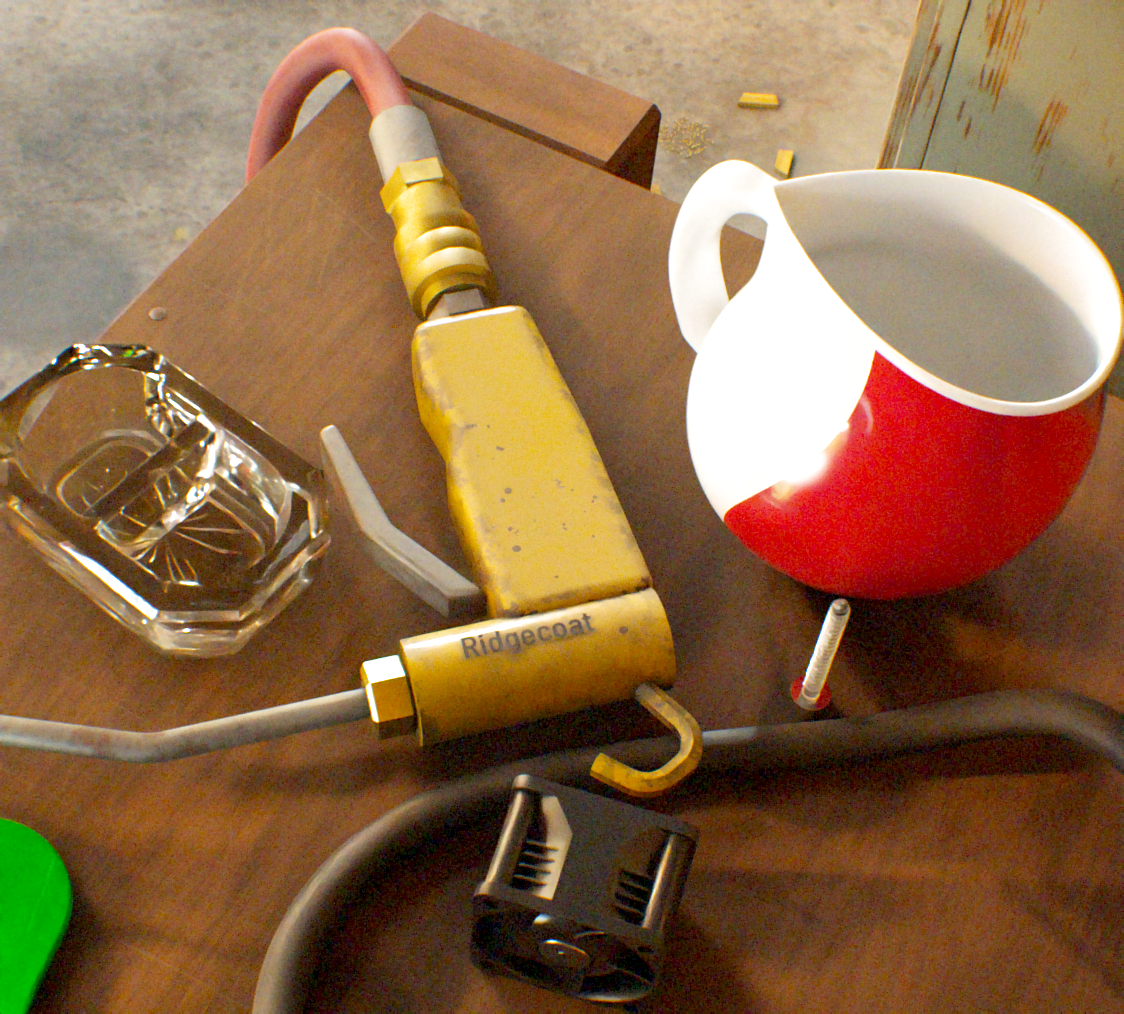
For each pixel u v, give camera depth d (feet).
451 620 1.404
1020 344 1.451
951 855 1.311
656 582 1.440
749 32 5.996
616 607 1.324
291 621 1.393
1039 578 1.468
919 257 1.438
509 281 1.626
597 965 1.175
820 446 1.266
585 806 1.169
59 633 1.371
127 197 5.325
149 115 5.549
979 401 1.181
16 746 1.272
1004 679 1.407
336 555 1.433
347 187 1.685
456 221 1.558
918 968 1.255
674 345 1.593
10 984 1.182
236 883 1.259
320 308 1.591
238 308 1.584
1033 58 3.563
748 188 1.308
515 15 5.962
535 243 1.657
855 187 1.317
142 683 1.350
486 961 1.229
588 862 1.145
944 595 1.451
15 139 5.448
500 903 1.132
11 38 5.736
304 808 1.298
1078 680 1.411
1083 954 1.269
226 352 1.553
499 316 1.495
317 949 1.207
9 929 1.205
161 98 5.600
